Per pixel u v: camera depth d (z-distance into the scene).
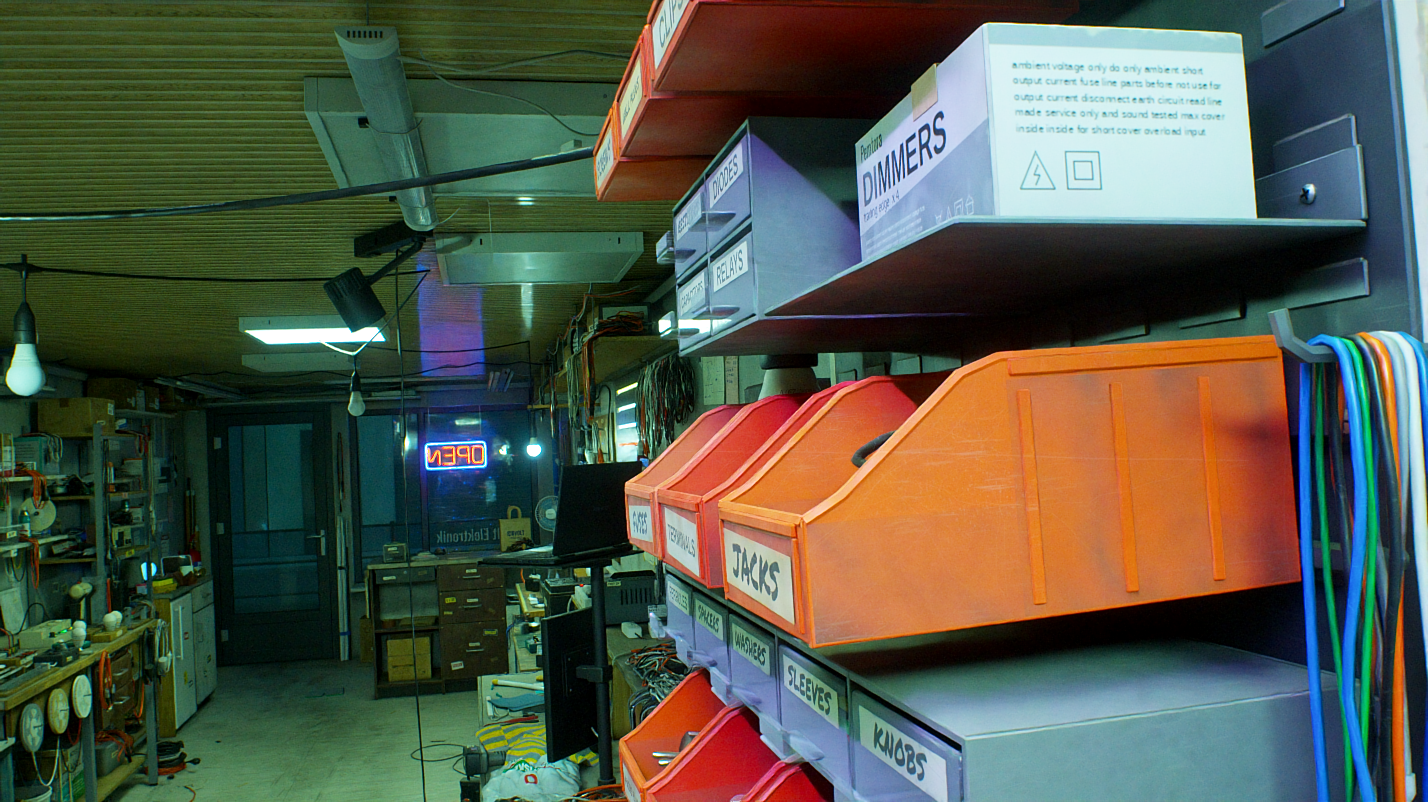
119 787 5.546
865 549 0.291
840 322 0.480
